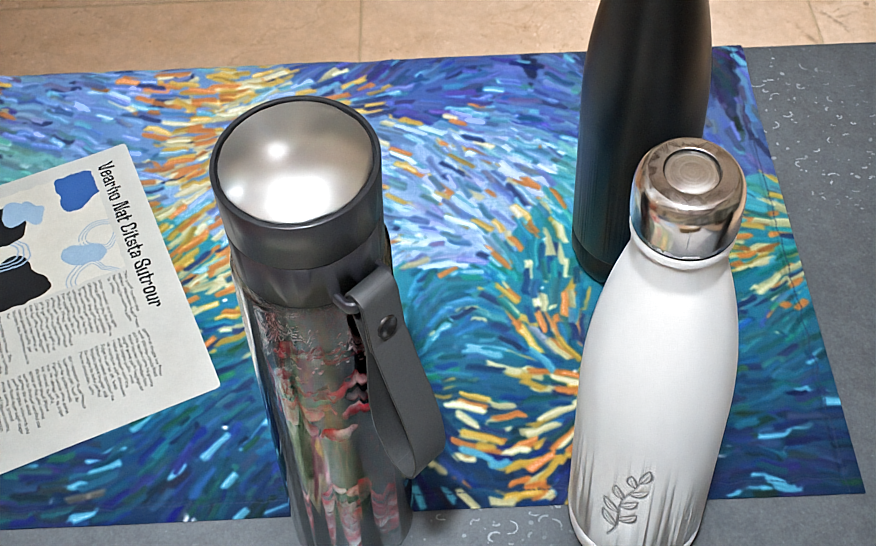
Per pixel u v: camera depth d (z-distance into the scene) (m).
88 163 0.838
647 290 0.489
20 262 0.783
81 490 0.678
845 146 0.836
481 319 0.747
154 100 0.877
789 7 2.177
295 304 0.475
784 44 2.114
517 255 0.779
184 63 2.114
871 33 2.128
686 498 0.578
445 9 2.193
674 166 0.464
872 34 2.126
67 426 0.703
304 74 0.887
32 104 0.877
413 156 0.837
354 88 0.880
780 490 0.669
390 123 0.858
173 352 0.736
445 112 0.864
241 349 0.737
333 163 0.458
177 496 0.674
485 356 0.730
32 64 2.121
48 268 0.779
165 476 0.682
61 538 0.660
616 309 0.507
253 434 0.698
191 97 0.878
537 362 0.726
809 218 0.795
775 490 0.669
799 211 0.799
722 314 0.498
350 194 0.449
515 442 0.692
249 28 2.170
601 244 0.729
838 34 2.128
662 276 0.479
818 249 0.778
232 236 0.461
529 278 0.767
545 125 0.854
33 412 0.710
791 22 2.151
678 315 0.489
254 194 0.450
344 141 0.465
